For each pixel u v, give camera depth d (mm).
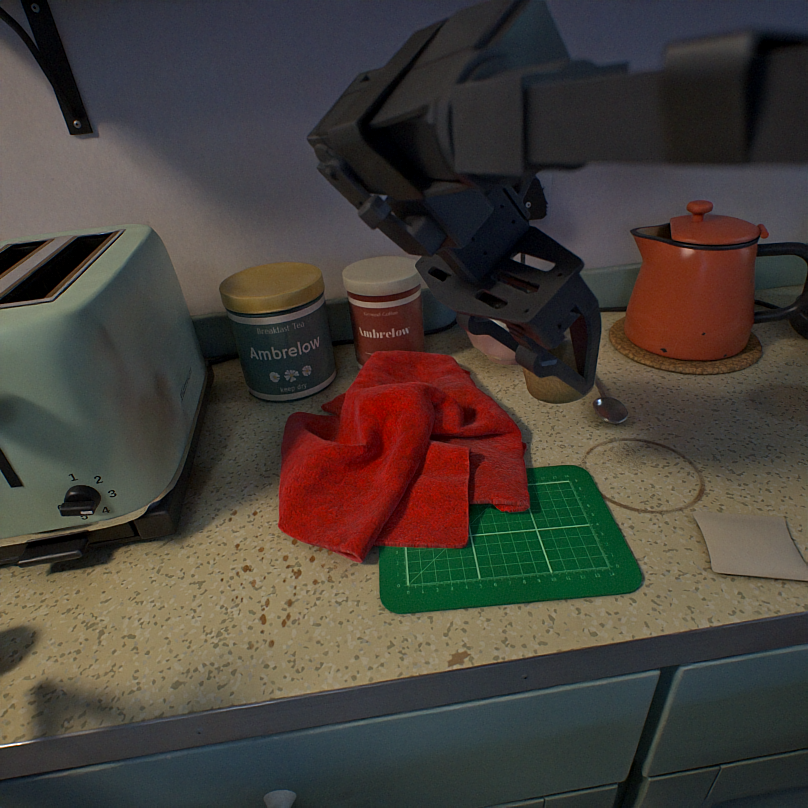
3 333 331
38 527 397
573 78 159
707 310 562
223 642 351
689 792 462
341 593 377
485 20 198
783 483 434
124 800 352
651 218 696
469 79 180
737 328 571
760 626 338
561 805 443
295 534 417
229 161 601
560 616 349
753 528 388
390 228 284
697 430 500
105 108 560
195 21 532
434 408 494
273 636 352
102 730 309
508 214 306
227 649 347
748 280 560
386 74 226
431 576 379
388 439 466
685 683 362
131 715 316
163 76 552
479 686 334
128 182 599
